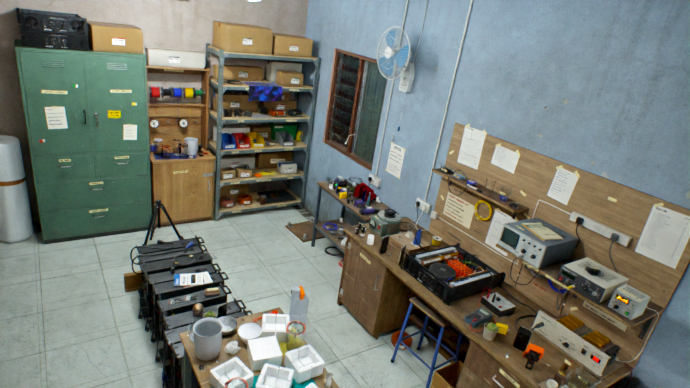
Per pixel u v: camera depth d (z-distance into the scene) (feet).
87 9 14.458
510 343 9.382
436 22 12.662
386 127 15.008
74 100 13.887
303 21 18.506
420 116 13.606
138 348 11.508
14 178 14.296
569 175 9.854
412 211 14.383
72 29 13.200
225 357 7.948
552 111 10.086
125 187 15.793
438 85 12.858
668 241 8.407
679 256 8.286
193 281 11.702
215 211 18.157
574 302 10.085
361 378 11.599
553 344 9.465
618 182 9.085
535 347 8.493
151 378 10.704
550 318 9.510
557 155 10.101
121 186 15.706
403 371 12.031
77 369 10.657
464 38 11.906
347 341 12.808
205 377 7.484
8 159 13.979
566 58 9.692
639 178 8.756
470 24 11.696
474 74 11.763
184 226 17.575
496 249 11.711
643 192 8.703
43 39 12.925
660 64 8.258
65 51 13.256
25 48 12.732
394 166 14.877
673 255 8.364
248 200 19.056
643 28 8.423
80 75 13.703
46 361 10.750
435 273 10.839
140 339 11.802
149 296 12.239
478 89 11.708
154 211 14.853
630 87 8.713
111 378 10.550
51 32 12.952
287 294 14.451
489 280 10.983
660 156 8.418
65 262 14.416
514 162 10.974
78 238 15.689
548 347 9.433
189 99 17.328
